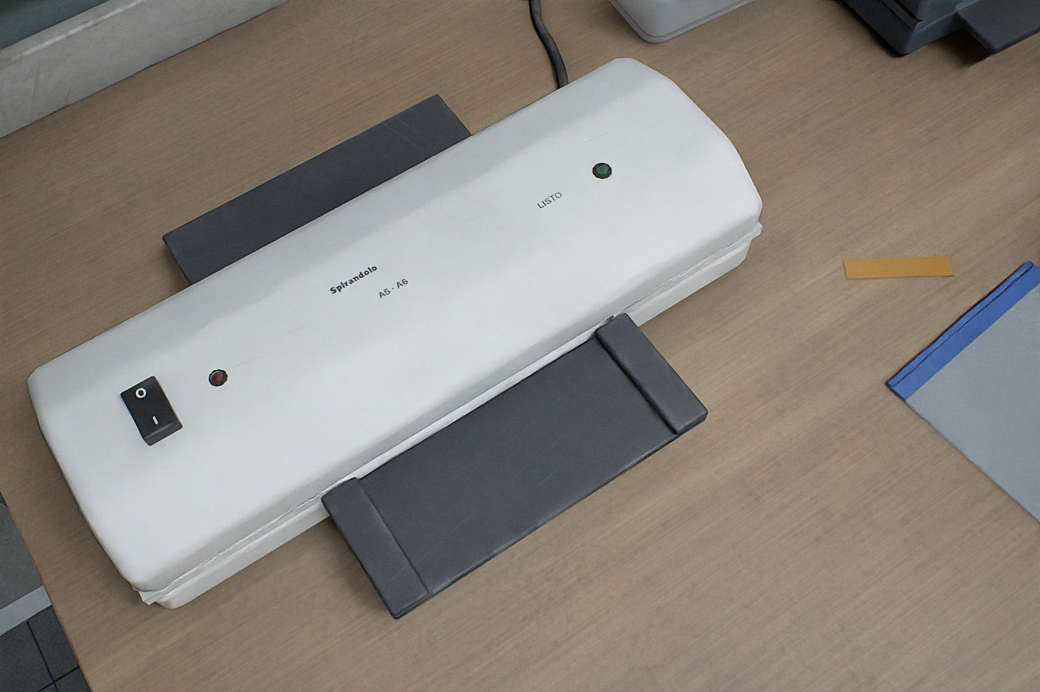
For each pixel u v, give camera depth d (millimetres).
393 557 449
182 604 469
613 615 473
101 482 425
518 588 480
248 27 651
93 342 470
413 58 635
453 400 466
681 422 474
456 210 482
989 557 480
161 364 449
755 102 610
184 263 530
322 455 445
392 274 467
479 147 510
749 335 538
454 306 460
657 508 496
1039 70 614
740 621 470
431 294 461
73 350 470
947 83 612
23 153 610
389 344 453
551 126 508
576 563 485
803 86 614
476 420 484
